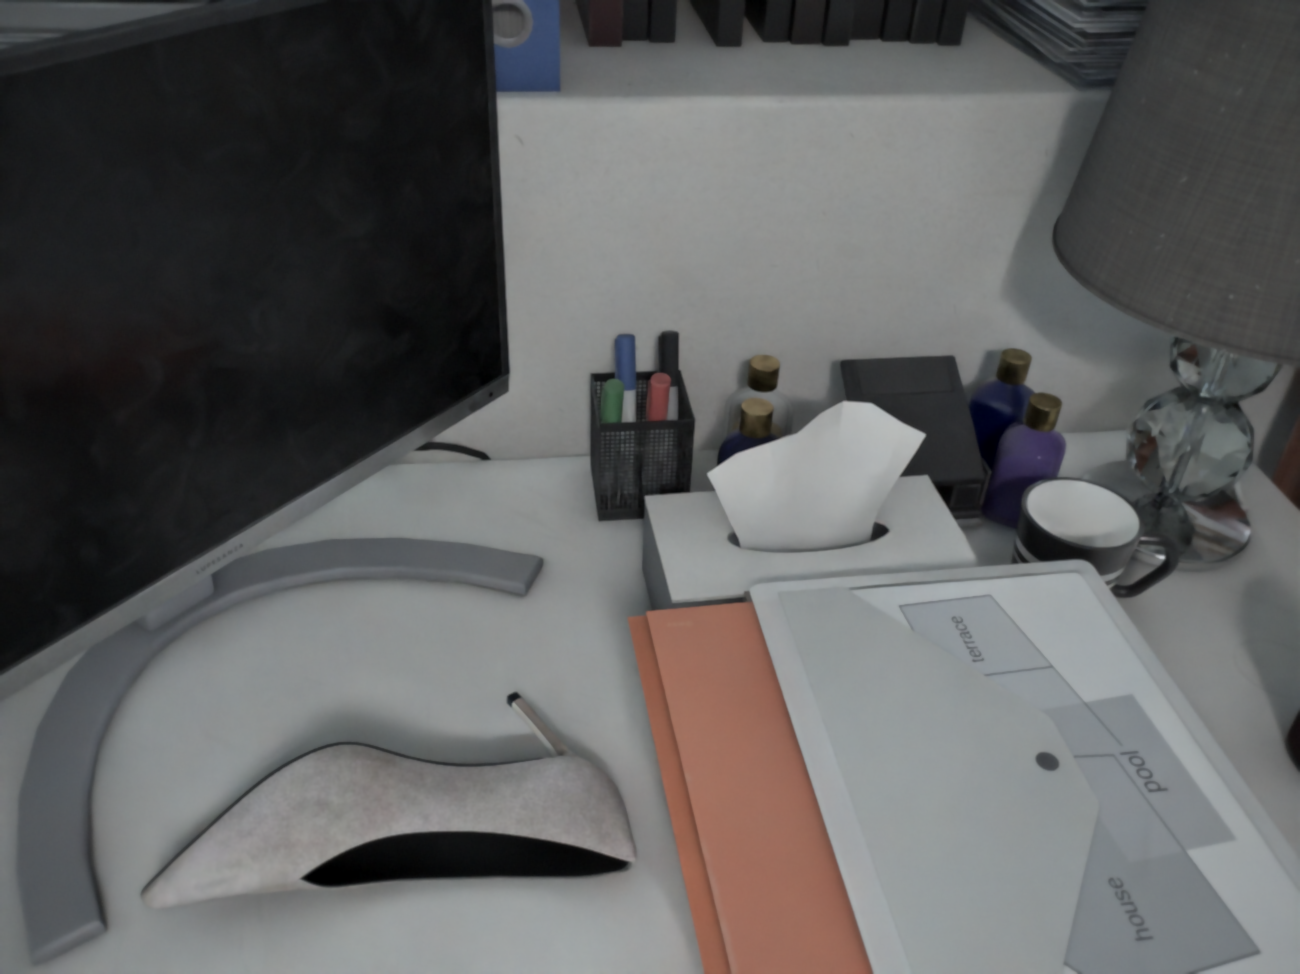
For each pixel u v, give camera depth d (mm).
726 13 939
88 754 710
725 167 884
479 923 641
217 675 782
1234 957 537
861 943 544
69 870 645
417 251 767
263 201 650
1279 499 994
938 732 637
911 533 822
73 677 759
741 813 601
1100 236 772
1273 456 1152
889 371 947
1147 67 729
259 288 671
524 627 831
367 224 721
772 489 784
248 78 612
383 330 770
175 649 800
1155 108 719
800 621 705
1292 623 867
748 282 949
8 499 593
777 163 888
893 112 875
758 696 667
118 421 628
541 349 961
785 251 936
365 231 722
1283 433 1134
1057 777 615
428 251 776
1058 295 998
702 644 700
